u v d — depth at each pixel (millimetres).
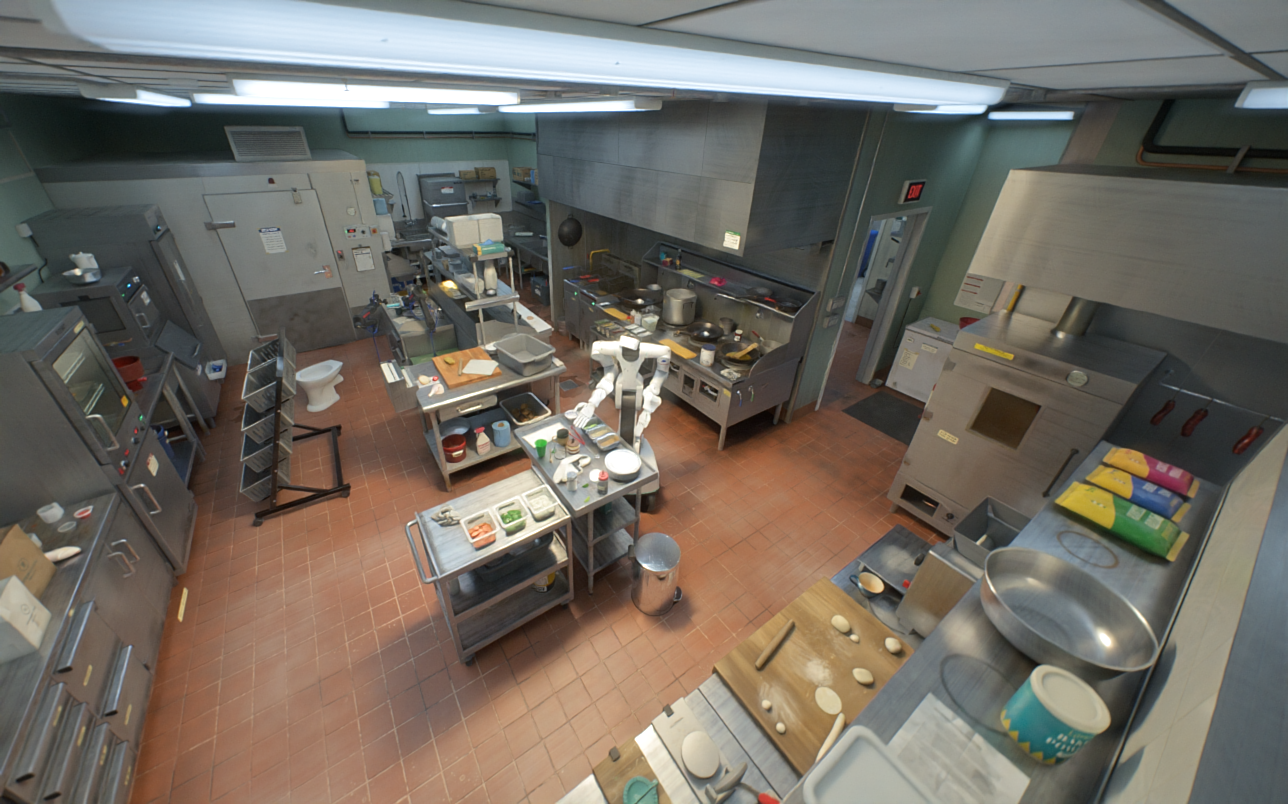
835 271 4057
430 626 2829
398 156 7989
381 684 2535
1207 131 2397
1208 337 2566
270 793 2122
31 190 4091
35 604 1869
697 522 3596
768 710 1638
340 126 7370
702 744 1534
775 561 3284
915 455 3373
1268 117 2240
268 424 3293
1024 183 2335
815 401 4941
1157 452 2849
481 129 8547
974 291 5007
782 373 4351
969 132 4348
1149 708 838
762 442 4510
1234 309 1893
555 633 2803
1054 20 708
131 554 2546
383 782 2162
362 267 6064
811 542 3439
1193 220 1922
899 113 3601
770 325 4587
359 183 5678
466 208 8306
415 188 8347
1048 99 2638
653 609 2877
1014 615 948
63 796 1675
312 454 4257
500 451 3962
